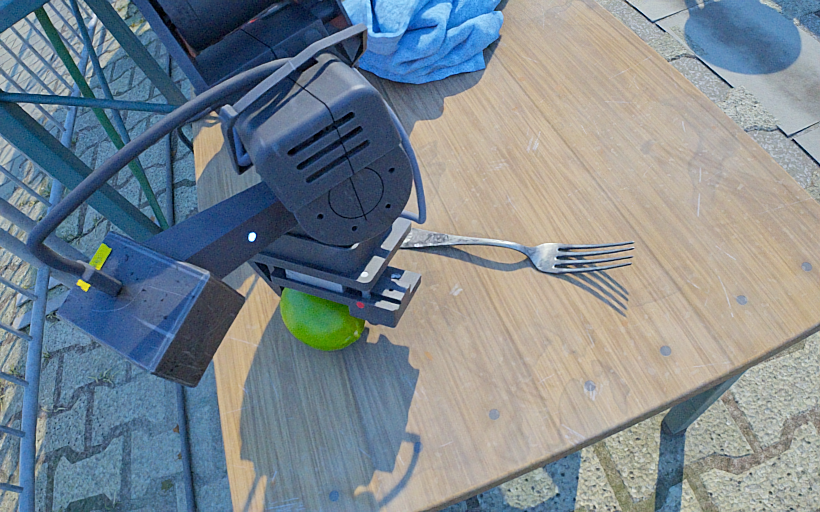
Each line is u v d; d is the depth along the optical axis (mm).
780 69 1075
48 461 1024
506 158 422
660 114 405
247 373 377
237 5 199
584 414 301
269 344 385
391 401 337
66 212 163
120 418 1033
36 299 1078
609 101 426
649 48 448
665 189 367
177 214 1326
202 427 973
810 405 719
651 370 304
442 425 320
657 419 774
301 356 373
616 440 775
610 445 773
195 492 904
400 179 222
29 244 161
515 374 325
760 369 768
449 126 459
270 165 179
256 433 349
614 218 366
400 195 228
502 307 352
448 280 374
